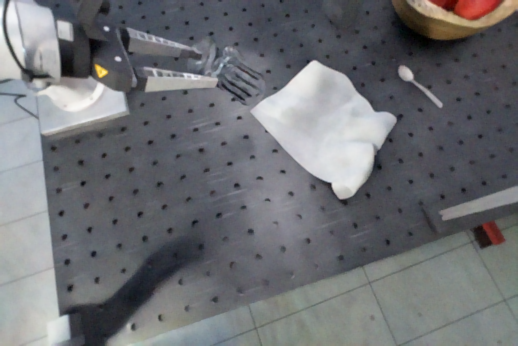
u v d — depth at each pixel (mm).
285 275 535
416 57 683
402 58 681
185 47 428
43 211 1476
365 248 554
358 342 1317
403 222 566
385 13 721
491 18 595
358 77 664
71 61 306
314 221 565
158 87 367
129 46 383
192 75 394
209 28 700
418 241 556
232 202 574
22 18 270
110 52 330
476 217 571
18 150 1572
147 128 619
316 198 578
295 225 562
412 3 604
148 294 522
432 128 629
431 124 631
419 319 1349
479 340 1326
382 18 716
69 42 298
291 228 560
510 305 1372
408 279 1401
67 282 526
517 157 610
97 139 610
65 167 591
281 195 579
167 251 544
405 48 690
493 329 1341
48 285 1372
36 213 1472
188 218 563
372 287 1388
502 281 1404
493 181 594
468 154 611
